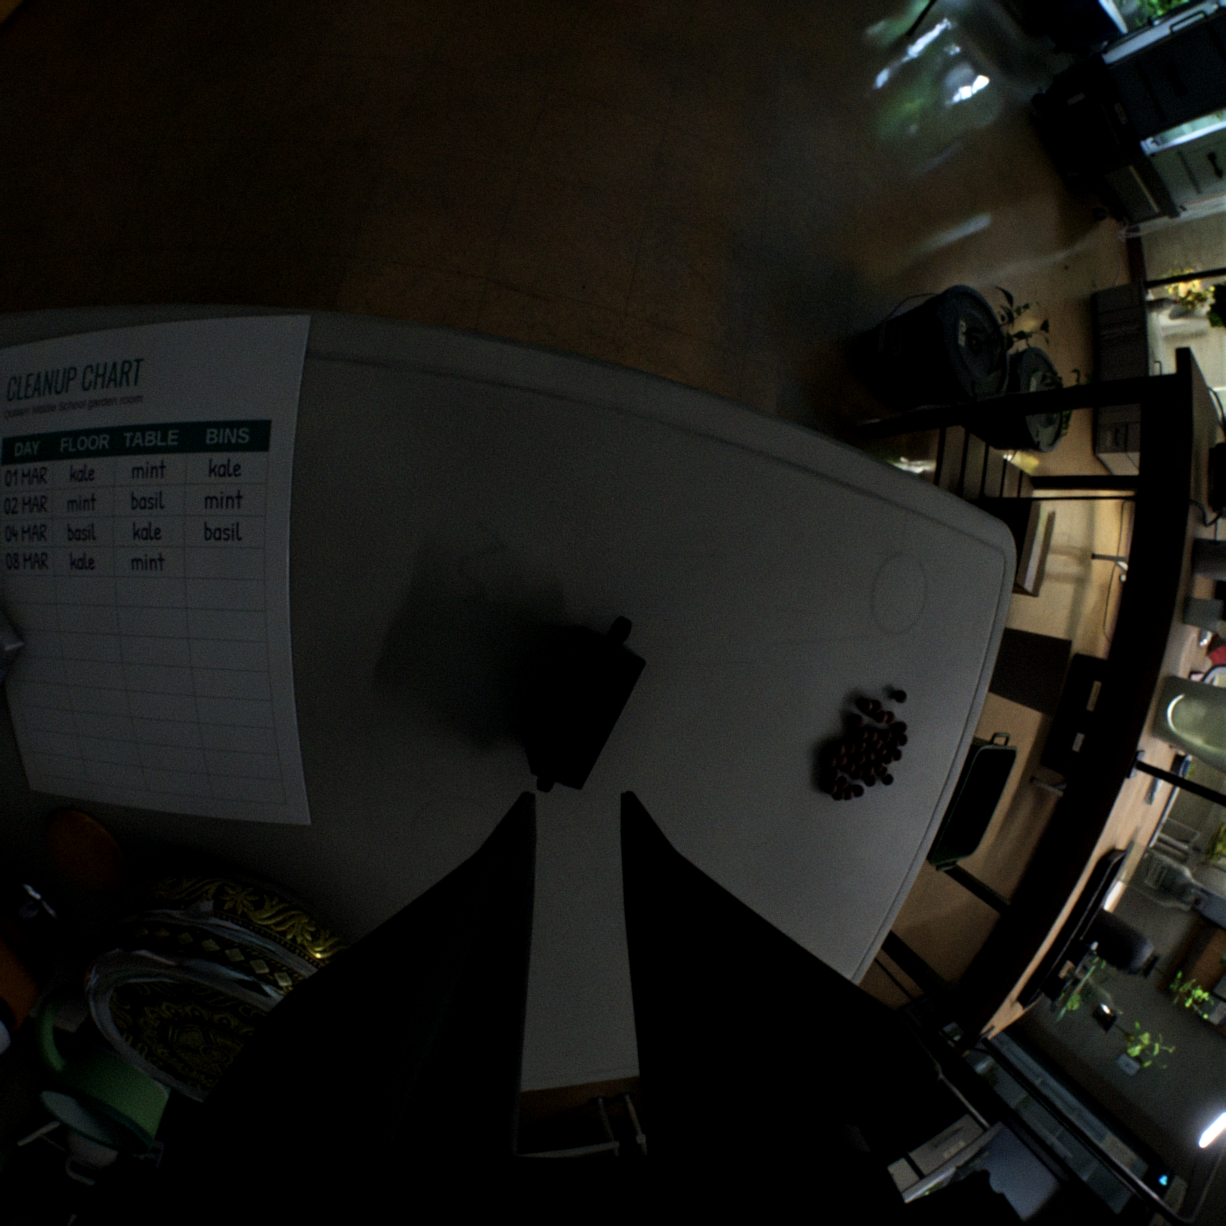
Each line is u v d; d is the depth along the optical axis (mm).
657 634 264
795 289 987
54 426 151
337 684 225
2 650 149
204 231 630
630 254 879
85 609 176
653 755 279
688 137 835
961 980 2161
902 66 894
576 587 247
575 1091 1400
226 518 192
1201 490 401
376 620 224
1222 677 1183
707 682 278
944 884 1714
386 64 621
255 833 226
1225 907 904
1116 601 1765
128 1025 143
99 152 470
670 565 258
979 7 876
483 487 225
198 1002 152
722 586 268
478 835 261
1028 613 1481
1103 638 1773
